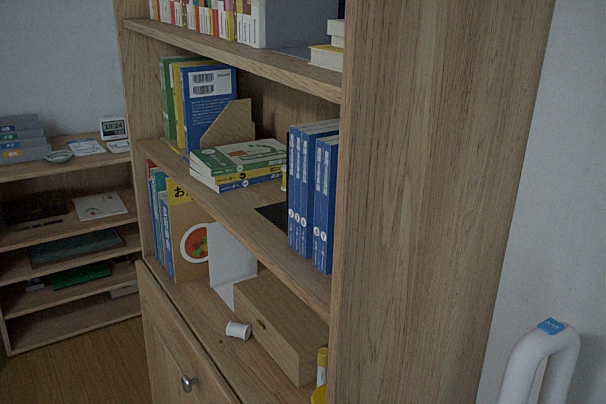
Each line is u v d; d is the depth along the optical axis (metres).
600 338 0.612
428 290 0.634
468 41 0.522
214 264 1.153
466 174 0.595
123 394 1.809
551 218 0.635
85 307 2.186
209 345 0.993
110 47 2.127
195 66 1.014
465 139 0.573
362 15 0.441
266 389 0.893
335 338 0.574
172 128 1.144
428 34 0.489
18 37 1.940
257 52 0.689
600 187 0.576
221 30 0.821
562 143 0.603
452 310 0.679
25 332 2.031
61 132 2.137
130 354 1.995
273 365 0.947
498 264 0.702
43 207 1.989
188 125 1.045
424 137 0.535
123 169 2.315
